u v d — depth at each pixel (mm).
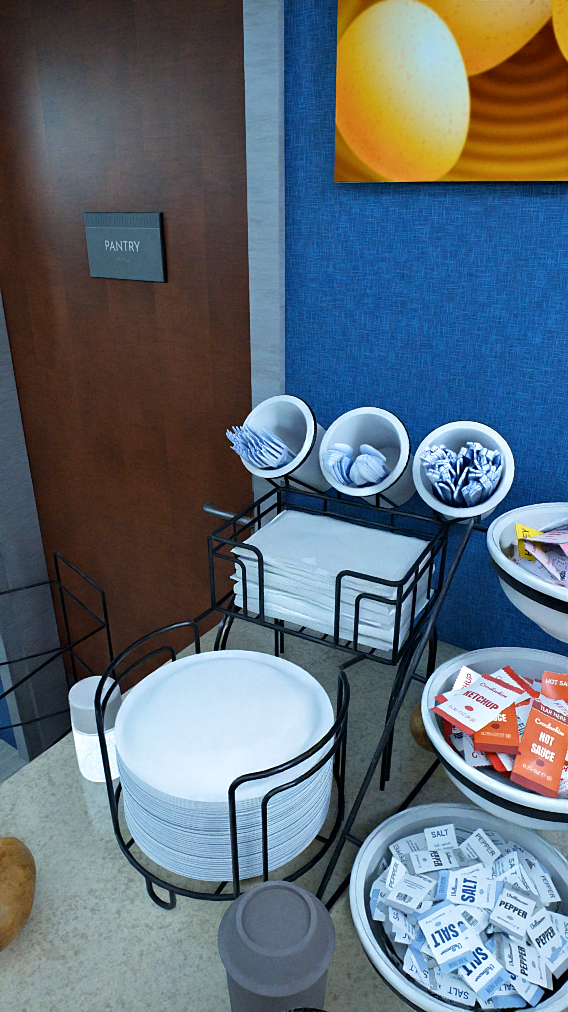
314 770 591
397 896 536
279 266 950
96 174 1304
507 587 604
